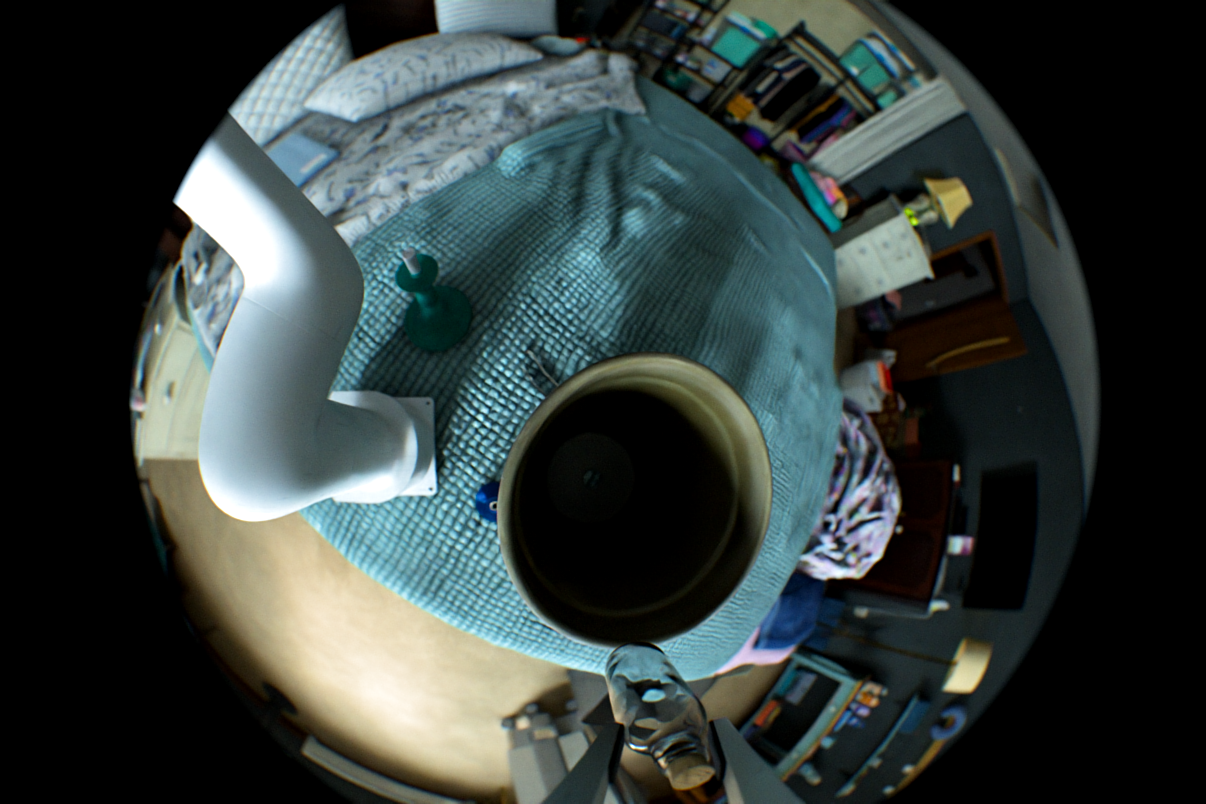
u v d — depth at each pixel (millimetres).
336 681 373
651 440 354
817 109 1157
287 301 62
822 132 1292
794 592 581
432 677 620
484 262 368
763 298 618
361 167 244
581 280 422
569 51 509
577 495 364
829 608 1401
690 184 593
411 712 497
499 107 351
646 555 292
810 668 1226
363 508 255
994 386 922
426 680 602
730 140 811
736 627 450
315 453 99
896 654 731
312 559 537
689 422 291
